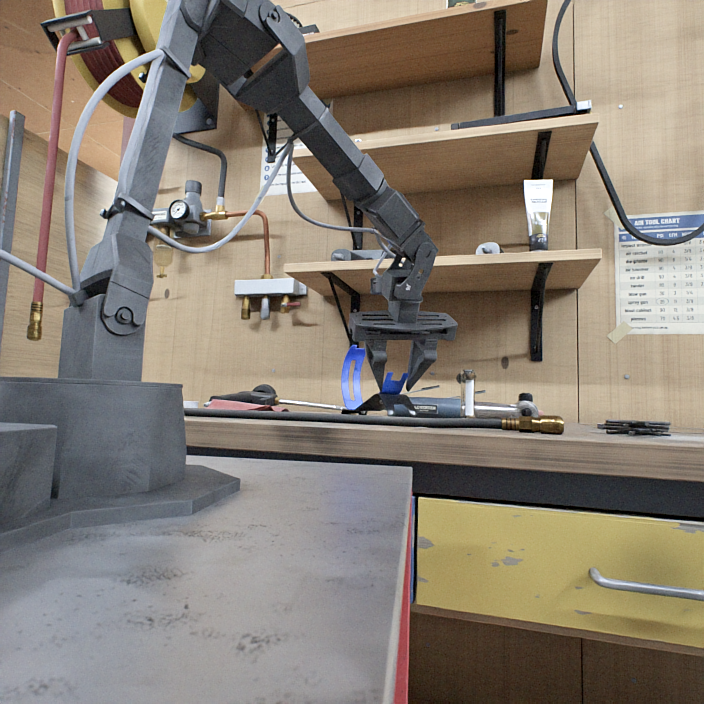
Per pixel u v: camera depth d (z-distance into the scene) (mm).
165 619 164
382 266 966
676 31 1080
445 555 597
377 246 1222
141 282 348
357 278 1054
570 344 1073
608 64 1113
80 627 157
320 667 138
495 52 1106
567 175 1089
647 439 569
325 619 168
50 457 271
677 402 1004
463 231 1165
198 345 1336
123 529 269
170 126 400
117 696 122
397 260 670
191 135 1417
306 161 1064
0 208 1199
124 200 366
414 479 620
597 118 882
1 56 2531
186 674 133
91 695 122
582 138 936
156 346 1374
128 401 326
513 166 1056
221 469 495
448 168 1075
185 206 1247
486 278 1017
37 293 930
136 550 235
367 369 1196
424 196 1201
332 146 534
